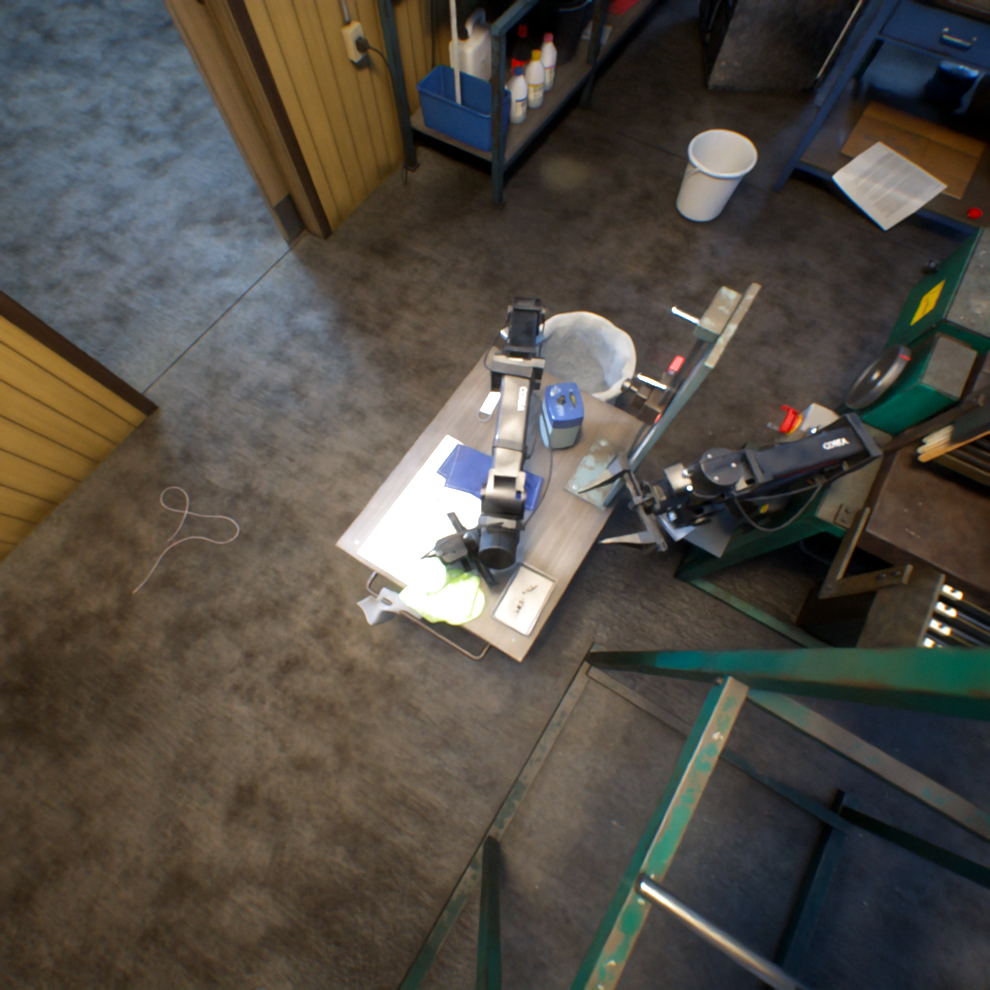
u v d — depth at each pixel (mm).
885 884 1481
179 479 1924
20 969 1416
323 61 1845
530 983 1404
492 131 2060
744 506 1178
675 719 1562
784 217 2376
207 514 1876
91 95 2679
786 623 1737
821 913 1457
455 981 1405
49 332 1539
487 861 1302
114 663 1695
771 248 2312
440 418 1116
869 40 1831
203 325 2169
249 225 2364
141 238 2337
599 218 2376
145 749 1606
